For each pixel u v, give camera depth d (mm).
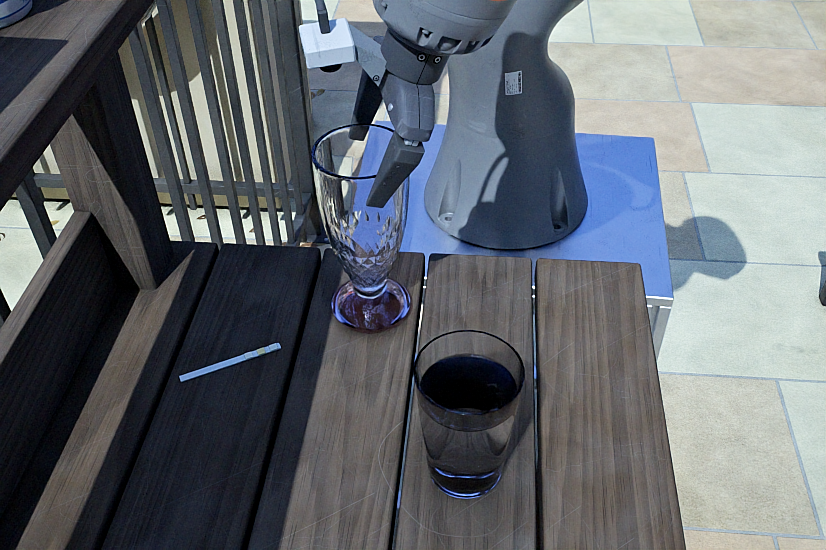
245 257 886
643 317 810
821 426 1810
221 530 650
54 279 724
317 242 2291
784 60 2985
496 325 806
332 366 772
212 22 1993
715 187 2443
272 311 826
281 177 1930
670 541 636
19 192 850
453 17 564
